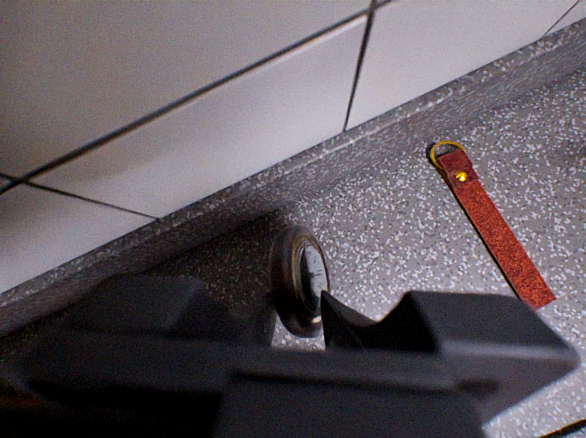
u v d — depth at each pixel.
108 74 0.061
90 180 0.093
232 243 0.215
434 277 0.185
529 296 0.171
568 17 0.134
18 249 0.117
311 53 0.082
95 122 0.072
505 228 0.184
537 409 0.158
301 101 0.103
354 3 0.072
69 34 0.051
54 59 0.054
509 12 0.107
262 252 0.209
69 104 0.064
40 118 0.064
